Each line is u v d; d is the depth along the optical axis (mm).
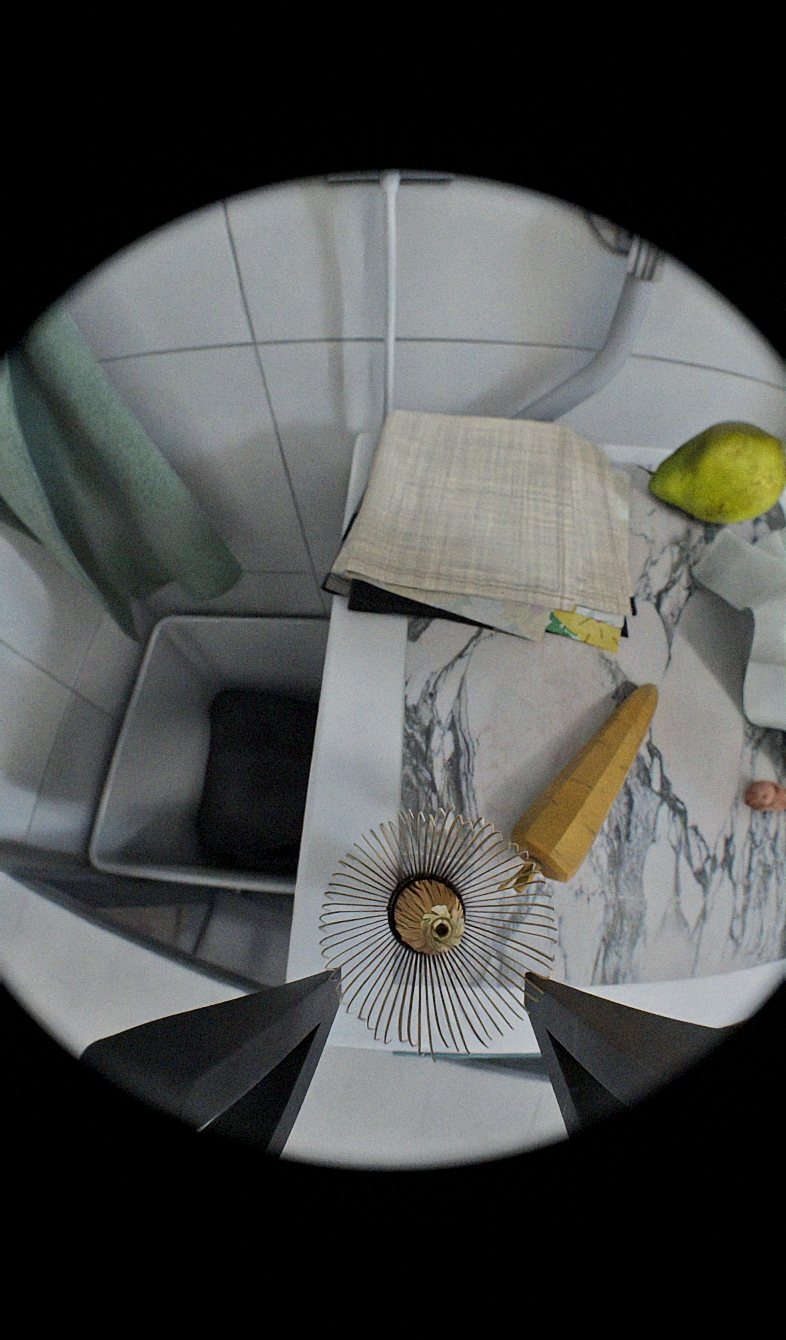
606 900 191
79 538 429
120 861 569
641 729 208
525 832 181
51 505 382
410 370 347
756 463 236
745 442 236
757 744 222
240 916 929
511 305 294
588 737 227
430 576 257
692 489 269
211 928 917
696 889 190
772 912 182
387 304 279
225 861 921
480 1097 253
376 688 243
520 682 242
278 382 359
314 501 482
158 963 294
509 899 193
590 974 177
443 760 223
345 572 255
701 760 219
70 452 358
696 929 182
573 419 375
